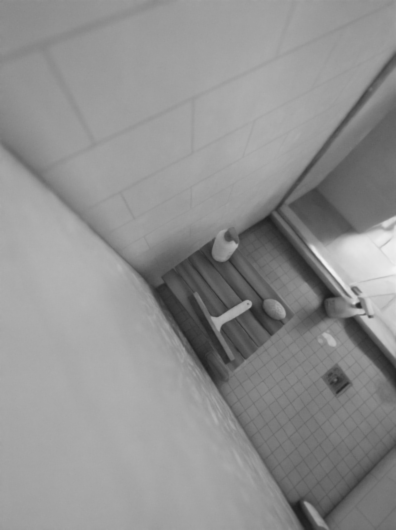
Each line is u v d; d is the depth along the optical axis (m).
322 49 0.363
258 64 0.312
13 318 0.089
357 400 1.052
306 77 0.402
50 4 0.157
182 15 0.209
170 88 0.264
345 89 0.531
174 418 0.203
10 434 0.062
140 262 0.710
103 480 0.083
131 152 0.311
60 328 0.116
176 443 0.171
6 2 0.145
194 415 0.284
